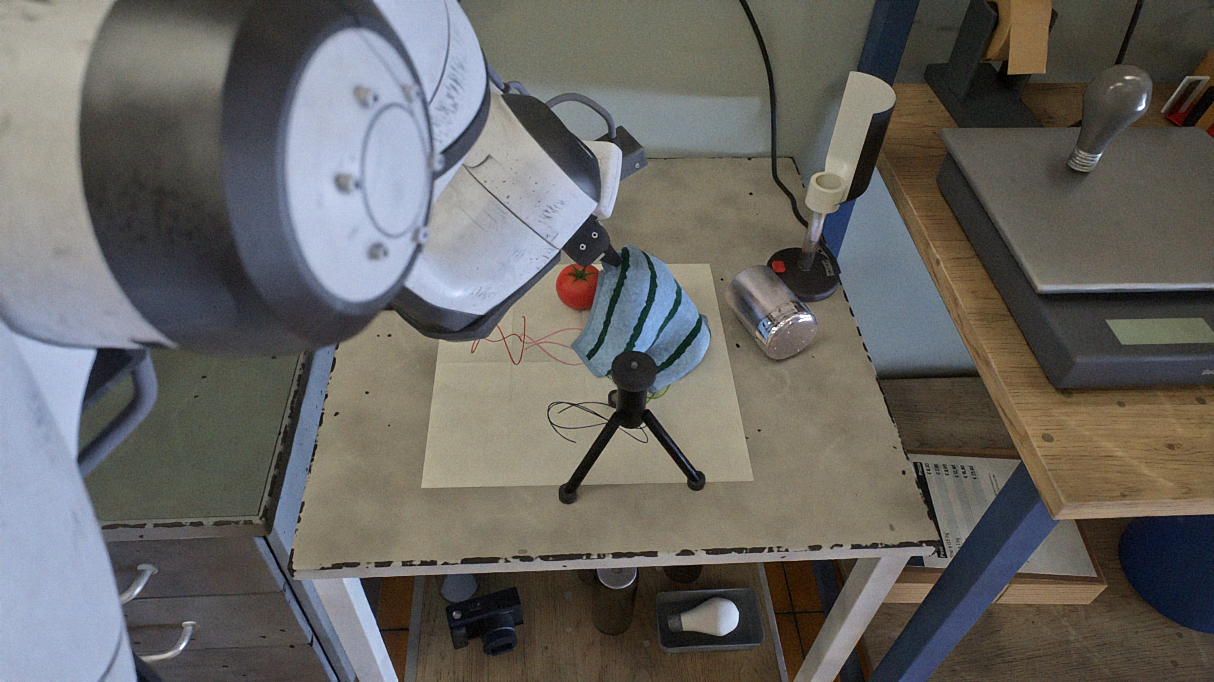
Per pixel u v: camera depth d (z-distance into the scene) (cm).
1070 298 74.2
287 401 88.6
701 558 78.3
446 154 38.2
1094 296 74.5
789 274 102.5
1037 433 69.7
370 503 80.1
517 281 59.6
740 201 115.4
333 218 19.0
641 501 81.2
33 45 17.5
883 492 82.8
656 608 125.5
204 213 17.2
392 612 150.1
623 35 108.3
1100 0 108.7
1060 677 120.6
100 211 17.2
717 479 83.2
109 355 25.9
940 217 89.9
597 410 88.8
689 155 122.7
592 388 90.9
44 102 17.3
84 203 17.2
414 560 76.1
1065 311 73.0
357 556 76.2
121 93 16.8
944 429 151.7
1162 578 124.5
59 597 19.2
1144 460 68.1
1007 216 78.7
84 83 16.9
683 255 107.1
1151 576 126.4
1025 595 126.3
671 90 114.6
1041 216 78.8
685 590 127.6
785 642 148.5
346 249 19.7
